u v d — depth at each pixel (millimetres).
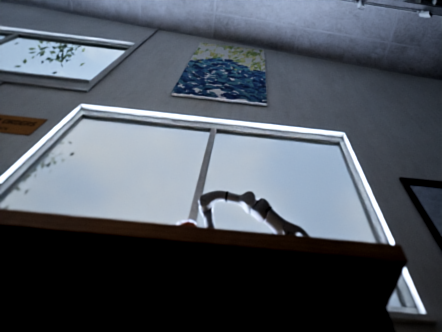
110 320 656
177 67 2699
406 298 1131
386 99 2642
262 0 3335
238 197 1169
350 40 3313
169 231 588
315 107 2343
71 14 3743
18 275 517
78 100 2008
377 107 2478
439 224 1422
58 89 2102
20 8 3697
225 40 3557
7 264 531
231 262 587
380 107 2485
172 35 3501
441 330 1014
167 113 2003
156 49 3033
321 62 3305
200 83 2411
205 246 579
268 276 571
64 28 3248
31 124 1715
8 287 617
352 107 2422
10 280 518
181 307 642
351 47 3336
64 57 5771
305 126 2074
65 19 3533
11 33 3029
